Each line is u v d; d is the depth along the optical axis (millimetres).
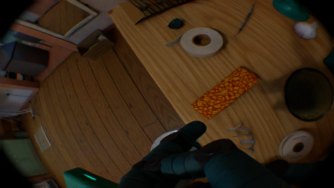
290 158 192
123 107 1203
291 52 227
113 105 1234
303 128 206
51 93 1550
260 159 225
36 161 1534
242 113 249
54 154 1476
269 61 242
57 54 1618
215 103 252
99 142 1247
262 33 248
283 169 52
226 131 254
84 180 288
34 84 1607
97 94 1300
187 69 288
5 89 1207
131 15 326
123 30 348
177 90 289
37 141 1625
